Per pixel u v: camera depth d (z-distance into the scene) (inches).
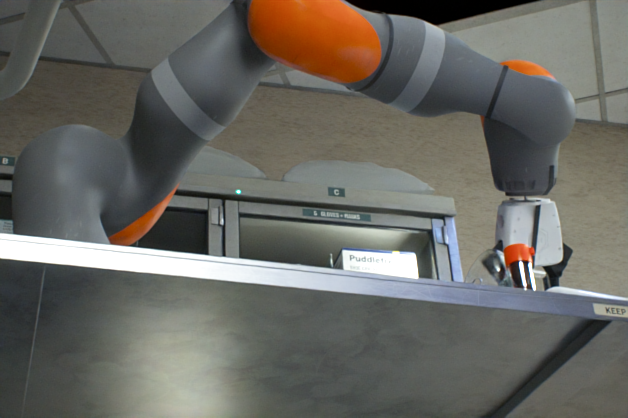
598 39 157.49
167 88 59.14
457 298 45.36
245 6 59.17
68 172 59.01
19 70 33.69
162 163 61.06
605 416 58.95
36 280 41.98
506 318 48.26
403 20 59.66
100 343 48.45
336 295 45.66
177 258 42.51
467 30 154.78
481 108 60.23
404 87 59.84
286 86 163.06
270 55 57.59
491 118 62.69
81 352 49.13
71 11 147.44
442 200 119.90
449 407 56.79
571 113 61.38
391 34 58.35
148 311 46.07
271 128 158.45
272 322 47.50
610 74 164.75
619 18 154.13
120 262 41.66
